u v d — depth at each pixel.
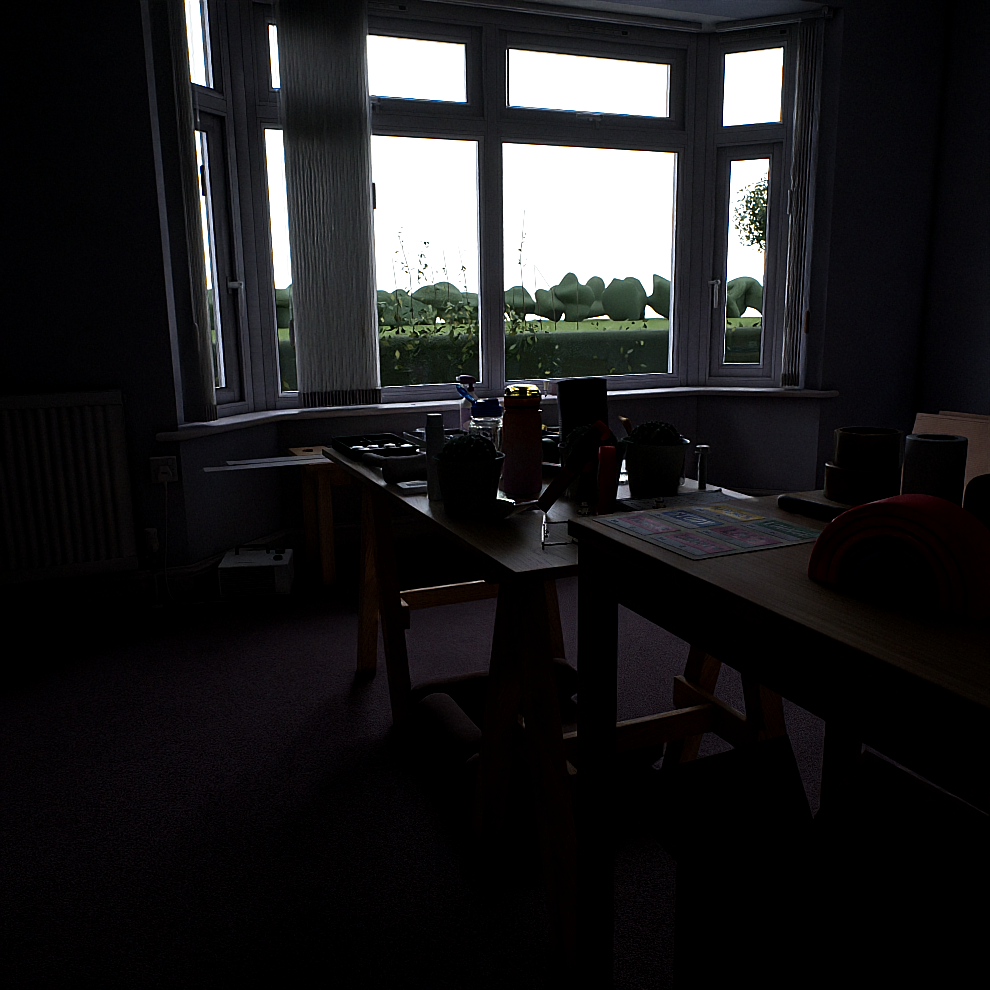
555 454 1.967
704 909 1.174
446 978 1.359
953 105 4.007
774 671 0.849
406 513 3.862
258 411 3.628
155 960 1.406
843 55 3.810
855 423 4.218
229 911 1.518
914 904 1.174
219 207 3.391
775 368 4.273
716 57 4.105
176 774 1.970
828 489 1.262
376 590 2.367
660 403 4.249
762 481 4.283
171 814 1.814
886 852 1.218
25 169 2.753
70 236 2.834
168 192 3.014
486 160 3.829
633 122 4.080
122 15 2.775
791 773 1.335
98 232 2.862
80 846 1.710
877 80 3.901
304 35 3.380
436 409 3.791
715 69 4.115
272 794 1.883
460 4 3.583
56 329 2.867
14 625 2.931
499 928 1.466
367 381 3.712
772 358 4.270
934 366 4.230
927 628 0.762
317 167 3.448
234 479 3.359
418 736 2.081
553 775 1.384
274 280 3.611
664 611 1.018
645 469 1.679
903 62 3.936
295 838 1.725
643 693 2.343
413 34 3.640
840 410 4.168
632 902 1.524
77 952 1.426
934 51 3.989
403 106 3.675
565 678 2.204
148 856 1.675
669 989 1.330
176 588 3.145
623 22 3.848
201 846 1.704
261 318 3.597
